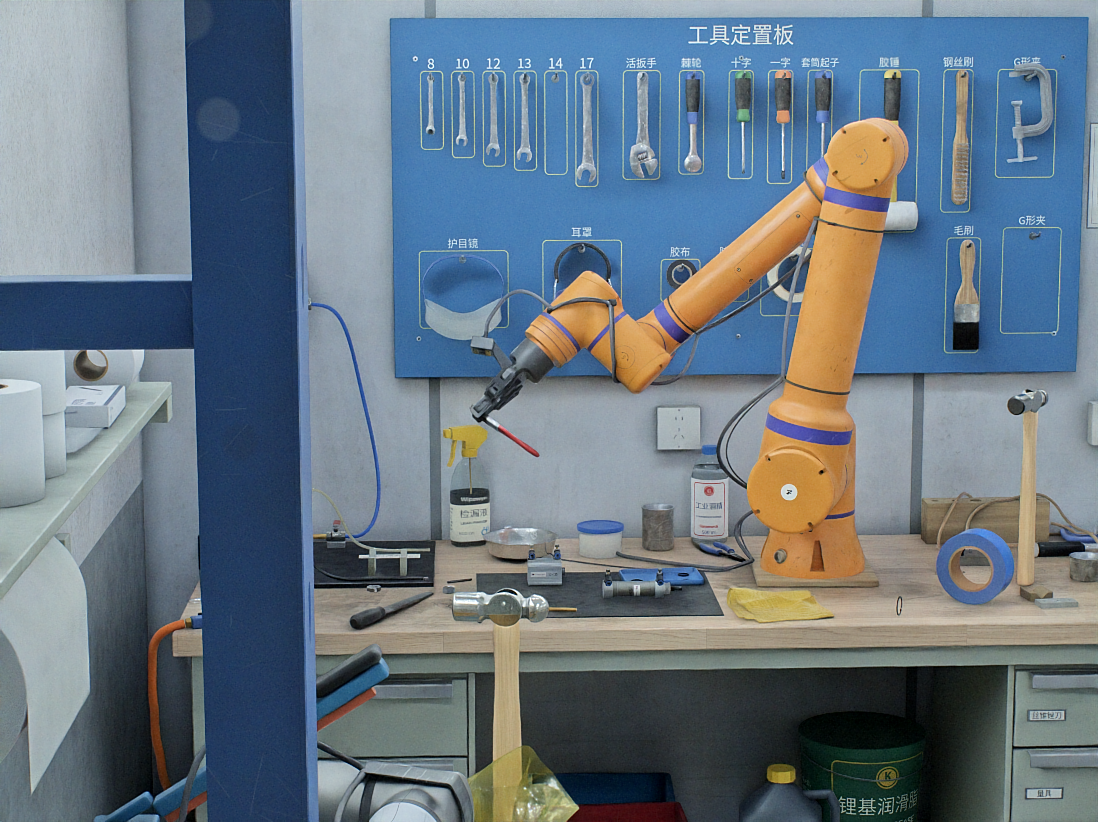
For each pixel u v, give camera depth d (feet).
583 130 14.534
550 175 14.692
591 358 14.900
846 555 13.852
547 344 13.434
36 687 7.121
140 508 14.888
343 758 5.768
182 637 12.678
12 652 6.936
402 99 14.571
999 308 14.965
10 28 10.719
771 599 13.149
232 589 2.094
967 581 13.433
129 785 14.283
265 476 2.078
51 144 11.768
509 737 8.951
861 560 13.965
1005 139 14.784
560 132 14.650
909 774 14.405
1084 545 14.554
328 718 8.800
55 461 6.982
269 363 2.061
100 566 13.224
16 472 6.537
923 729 14.659
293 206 2.038
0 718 6.968
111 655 13.604
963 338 14.846
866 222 12.896
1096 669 13.101
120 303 2.081
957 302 14.814
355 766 5.786
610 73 14.602
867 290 13.052
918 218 14.844
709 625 12.849
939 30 14.649
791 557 13.835
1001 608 13.218
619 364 13.474
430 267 14.611
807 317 13.090
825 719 14.895
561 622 12.924
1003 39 14.677
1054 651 13.016
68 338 2.084
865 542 14.981
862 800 14.332
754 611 13.079
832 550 13.816
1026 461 13.646
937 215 14.846
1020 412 13.449
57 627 7.517
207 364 2.058
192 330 2.088
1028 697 13.104
